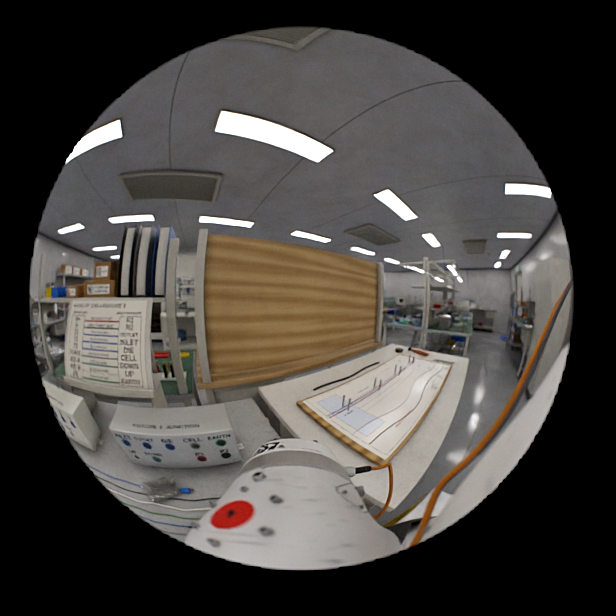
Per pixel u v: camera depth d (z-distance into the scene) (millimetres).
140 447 156
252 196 1798
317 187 1632
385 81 242
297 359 967
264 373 829
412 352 1052
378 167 1148
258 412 565
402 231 2641
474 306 4228
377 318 1387
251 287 807
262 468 58
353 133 793
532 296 1098
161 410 287
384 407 489
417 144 707
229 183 1457
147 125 325
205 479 203
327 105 555
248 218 2459
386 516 249
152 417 245
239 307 778
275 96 478
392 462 247
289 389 684
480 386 1232
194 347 3009
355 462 278
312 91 441
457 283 5107
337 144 943
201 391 1729
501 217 963
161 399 398
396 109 450
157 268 541
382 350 1165
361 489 55
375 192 1593
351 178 1402
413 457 238
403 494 130
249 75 267
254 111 590
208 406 373
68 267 960
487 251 2332
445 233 2250
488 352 2119
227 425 313
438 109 271
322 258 1039
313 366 977
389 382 666
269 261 852
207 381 652
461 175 793
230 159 1076
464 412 955
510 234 1134
